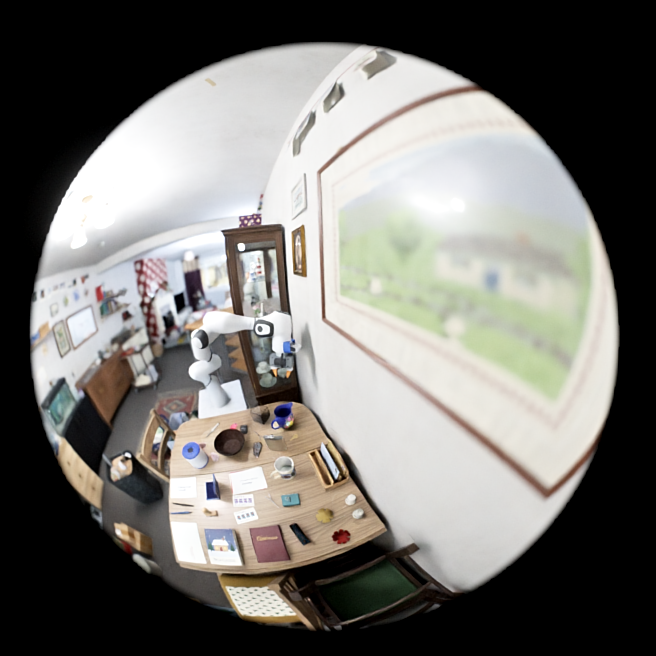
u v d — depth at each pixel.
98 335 1.341
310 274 0.684
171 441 1.127
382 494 0.456
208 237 3.139
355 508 0.490
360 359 0.468
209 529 0.306
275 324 0.770
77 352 0.756
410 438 0.322
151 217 1.039
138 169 0.289
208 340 0.842
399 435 0.357
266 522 0.421
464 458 0.192
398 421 0.356
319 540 0.363
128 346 2.005
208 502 0.442
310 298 0.738
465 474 0.183
